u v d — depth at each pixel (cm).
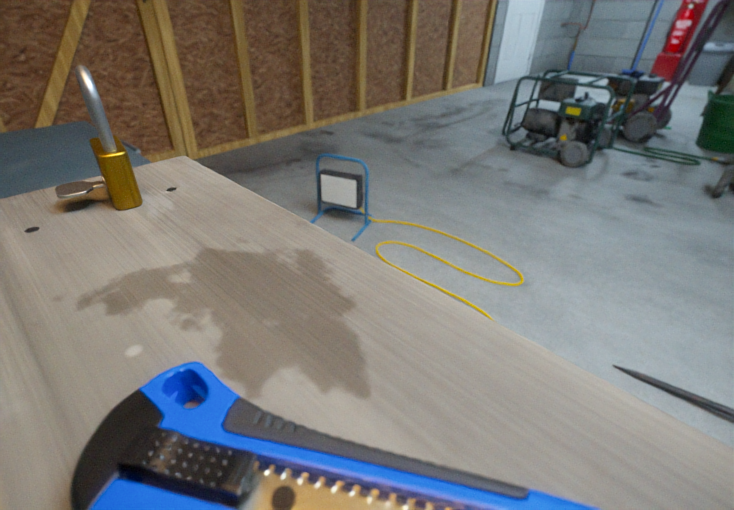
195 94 264.9
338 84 347.4
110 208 25.8
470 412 13.3
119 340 16.0
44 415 13.1
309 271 20.1
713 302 150.5
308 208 214.6
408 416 13.2
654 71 541.3
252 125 298.7
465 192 233.3
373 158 280.4
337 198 191.6
